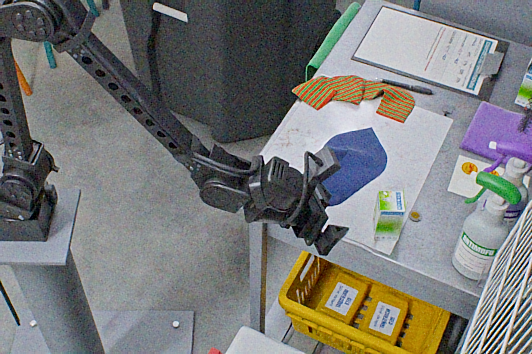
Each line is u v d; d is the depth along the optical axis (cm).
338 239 124.3
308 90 160.5
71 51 100.6
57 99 272.7
